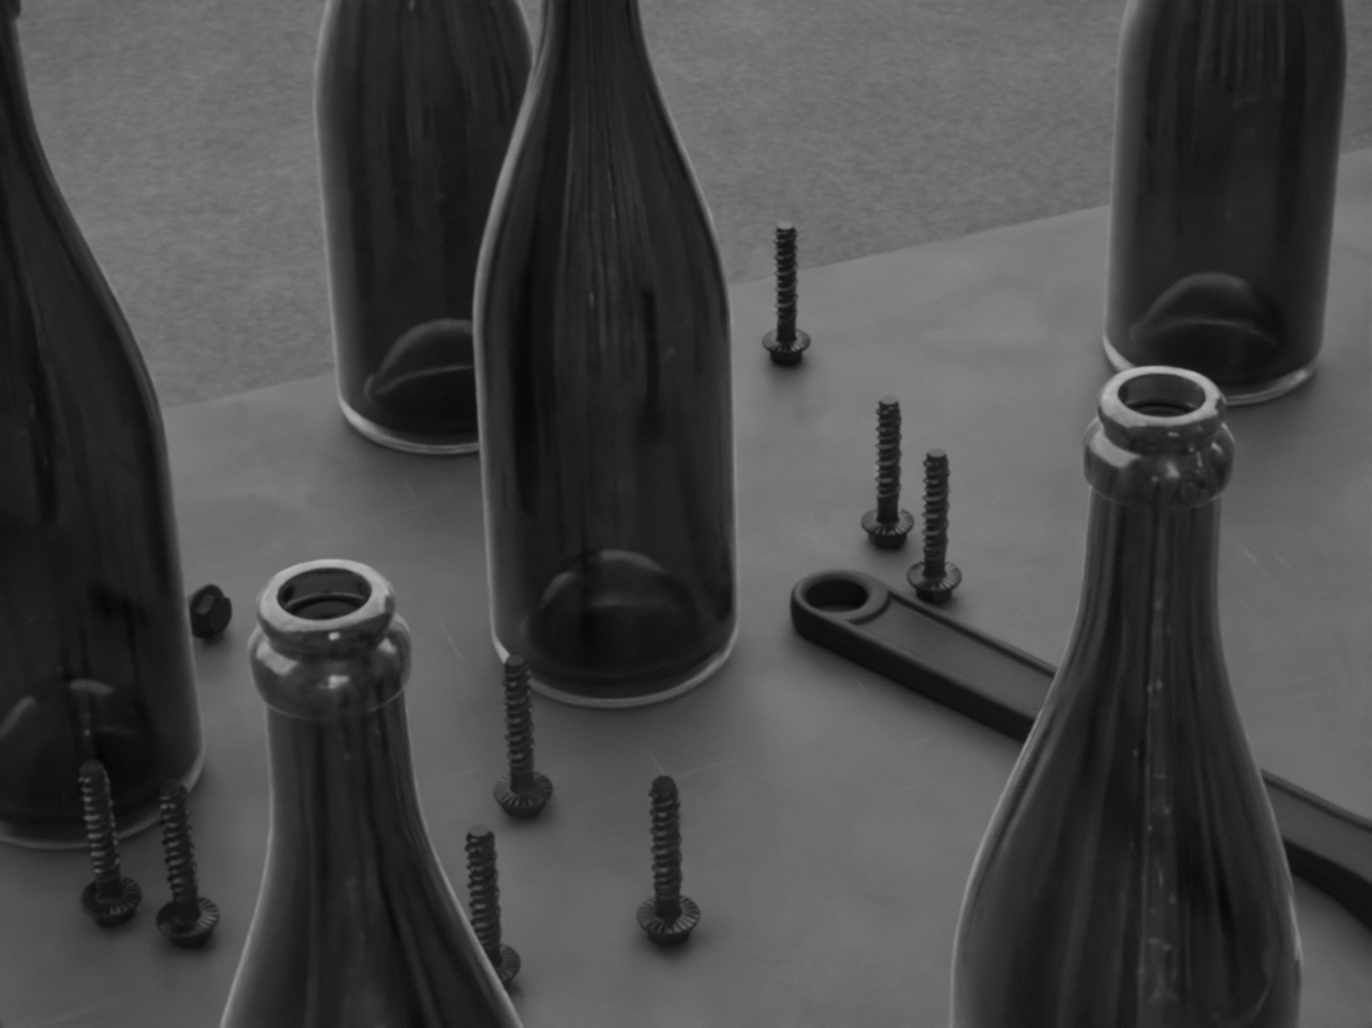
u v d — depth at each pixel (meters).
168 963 1.070
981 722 1.167
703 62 3.402
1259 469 1.301
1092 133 3.247
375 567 1.258
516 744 1.115
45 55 3.453
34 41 3.483
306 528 1.282
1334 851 1.076
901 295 1.424
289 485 1.308
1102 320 1.402
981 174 3.180
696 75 3.377
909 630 1.196
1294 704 1.172
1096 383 1.359
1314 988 1.047
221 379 2.891
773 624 1.221
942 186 3.161
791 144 3.242
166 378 2.895
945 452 1.317
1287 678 1.185
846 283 1.434
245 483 1.310
